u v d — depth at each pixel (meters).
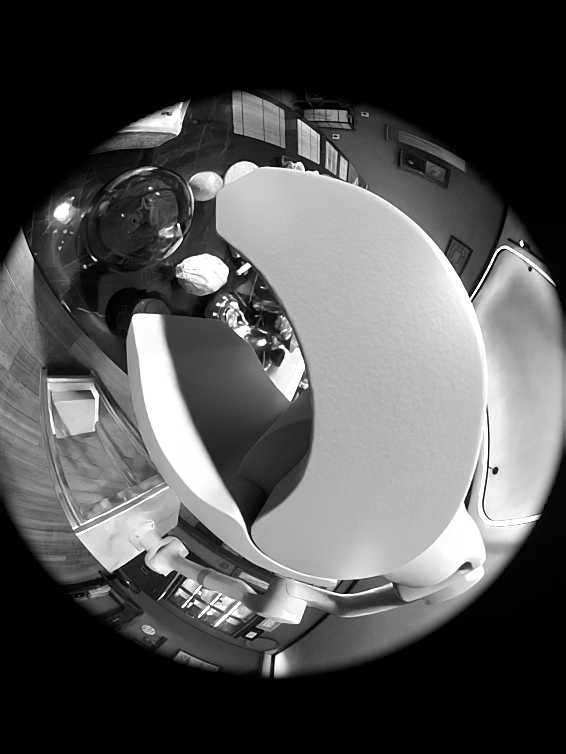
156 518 0.327
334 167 0.333
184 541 1.382
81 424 0.473
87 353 0.570
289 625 0.660
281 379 1.247
